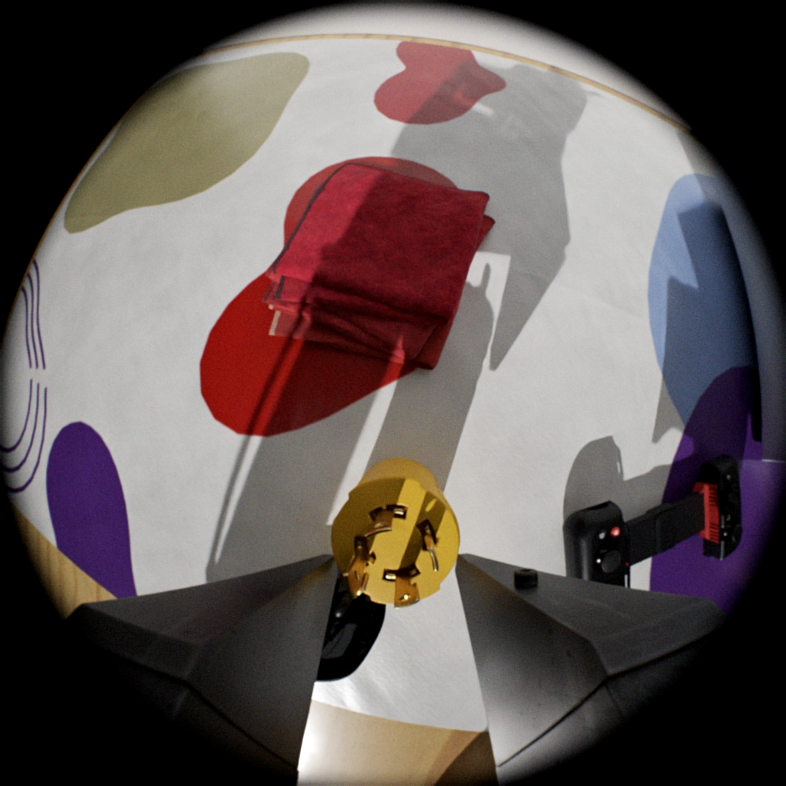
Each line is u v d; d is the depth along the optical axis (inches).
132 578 6.78
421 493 4.07
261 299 7.31
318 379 7.37
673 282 7.52
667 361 7.21
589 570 5.51
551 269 7.60
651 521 6.04
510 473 6.98
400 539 4.00
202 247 8.00
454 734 6.04
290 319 7.48
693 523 5.96
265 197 8.15
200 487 7.11
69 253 8.41
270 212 8.06
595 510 5.91
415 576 3.93
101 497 7.11
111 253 8.22
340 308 7.08
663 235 7.74
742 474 6.66
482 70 8.96
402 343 6.70
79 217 8.67
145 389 7.48
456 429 7.14
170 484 7.13
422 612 6.61
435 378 7.30
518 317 7.45
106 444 7.32
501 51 9.31
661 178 8.10
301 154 8.37
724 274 7.55
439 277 6.61
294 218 7.99
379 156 8.24
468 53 9.20
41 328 8.01
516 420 7.13
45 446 7.37
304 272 6.83
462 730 6.06
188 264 7.94
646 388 7.13
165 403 7.41
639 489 6.80
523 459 7.01
